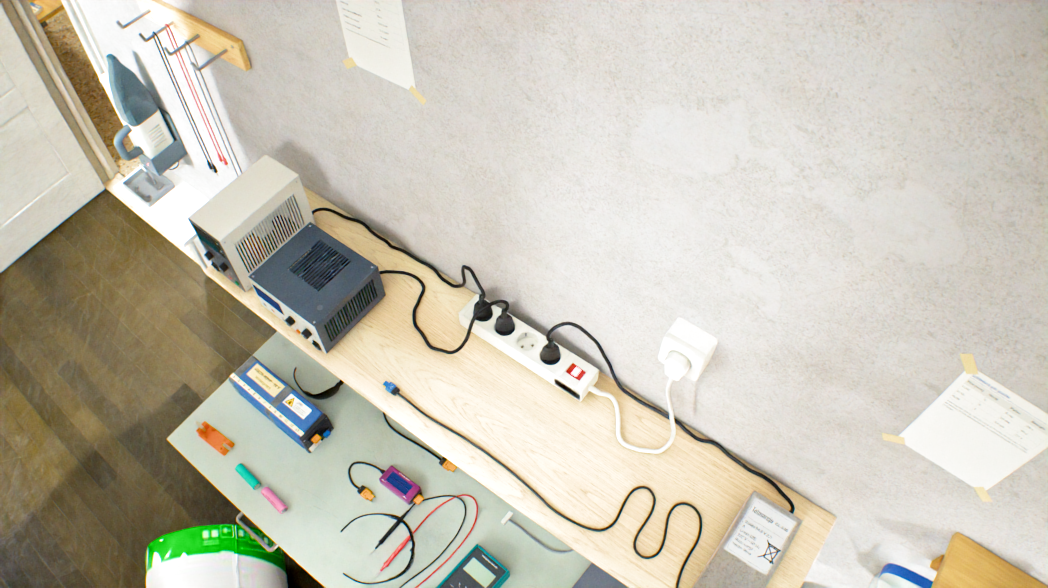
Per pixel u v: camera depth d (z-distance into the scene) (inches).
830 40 24.91
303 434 62.71
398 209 56.31
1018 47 20.36
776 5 25.34
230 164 73.87
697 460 49.39
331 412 67.04
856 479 42.44
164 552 74.27
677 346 41.86
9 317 111.56
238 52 53.67
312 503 61.96
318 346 53.88
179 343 108.40
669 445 49.36
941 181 25.72
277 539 60.06
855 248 30.80
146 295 113.74
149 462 97.05
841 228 30.58
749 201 33.07
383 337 55.50
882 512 42.98
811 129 28.16
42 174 115.38
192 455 64.49
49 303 113.11
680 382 47.79
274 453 64.67
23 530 90.52
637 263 41.87
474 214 49.61
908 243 28.70
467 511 61.53
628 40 31.01
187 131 75.74
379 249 60.39
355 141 53.09
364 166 54.93
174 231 84.37
